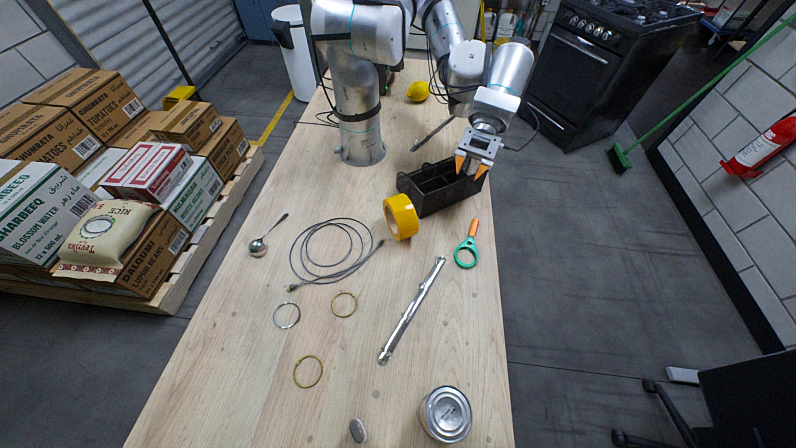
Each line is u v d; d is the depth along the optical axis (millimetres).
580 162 2265
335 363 567
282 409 519
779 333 1382
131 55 2139
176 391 532
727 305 1581
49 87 1572
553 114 2266
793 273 1355
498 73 645
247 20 3173
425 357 576
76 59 1848
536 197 2033
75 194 1293
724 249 1673
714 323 1519
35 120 1392
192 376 547
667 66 3292
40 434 1182
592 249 1783
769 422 716
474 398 536
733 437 780
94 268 1215
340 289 659
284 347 582
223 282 663
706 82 3089
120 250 1220
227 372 553
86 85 1590
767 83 1541
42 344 1390
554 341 1450
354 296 645
